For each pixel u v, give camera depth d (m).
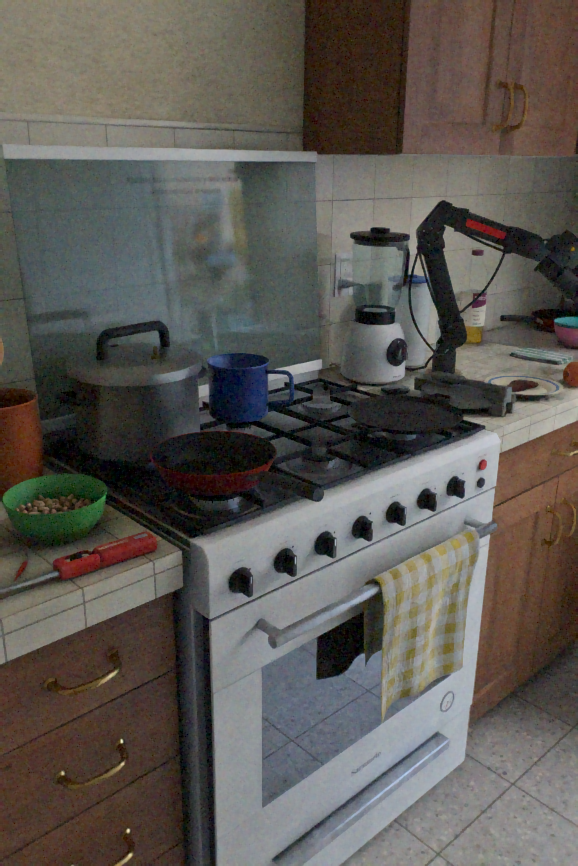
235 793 1.296
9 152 1.321
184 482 1.203
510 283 2.639
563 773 1.932
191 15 1.573
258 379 1.544
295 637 1.203
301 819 1.452
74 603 1.014
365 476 1.375
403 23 1.581
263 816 1.367
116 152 1.454
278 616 1.255
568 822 1.790
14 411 1.233
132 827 1.231
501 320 2.505
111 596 1.053
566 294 1.934
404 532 1.443
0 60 1.348
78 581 1.038
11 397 1.326
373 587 1.320
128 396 1.306
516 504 1.845
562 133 2.055
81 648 1.072
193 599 1.169
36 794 1.084
